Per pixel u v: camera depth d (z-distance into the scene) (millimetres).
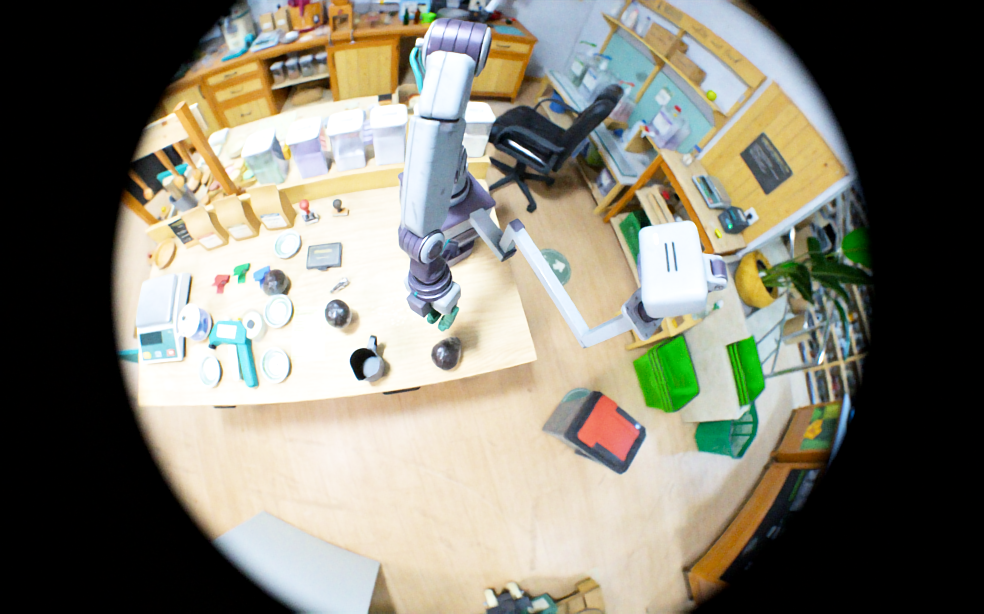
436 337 749
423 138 254
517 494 1356
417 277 408
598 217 2256
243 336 570
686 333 1720
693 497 1496
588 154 2142
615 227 2127
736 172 1341
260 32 1295
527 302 1824
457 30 199
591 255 2084
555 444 1518
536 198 2172
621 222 2098
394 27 1541
